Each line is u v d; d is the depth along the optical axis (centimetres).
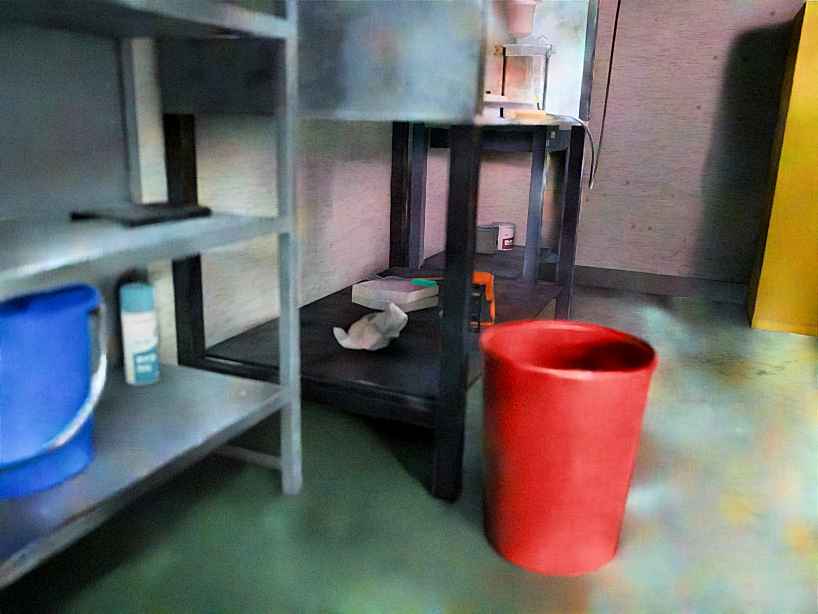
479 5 122.8
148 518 139.3
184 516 140.4
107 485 103.4
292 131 130.0
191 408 131.1
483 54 126.8
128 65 141.5
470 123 128.5
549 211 350.8
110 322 148.4
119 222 122.3
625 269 342.6
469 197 131.6
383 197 271.9
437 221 331.4
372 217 265.2
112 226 117.9
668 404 204.8
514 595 120.1
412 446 173.4
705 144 315.9
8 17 111.3
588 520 122.3
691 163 320.0
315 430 180.5
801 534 141.0
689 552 133.9
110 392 137.3
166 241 103.0
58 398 100.3
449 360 141.1
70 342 100.5
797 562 131.8
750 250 318.6
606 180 336.5
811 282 271.0
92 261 90.8
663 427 189.0
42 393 98.1
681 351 253.5
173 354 171.4
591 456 117.6
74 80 132.2
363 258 262.6
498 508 128.7
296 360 142.3
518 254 328.5
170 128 155.3
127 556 127.2
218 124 175.7
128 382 141.9
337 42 134.9
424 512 144.5
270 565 126.0
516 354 141.7
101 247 99.8
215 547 130.7
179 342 168.9
